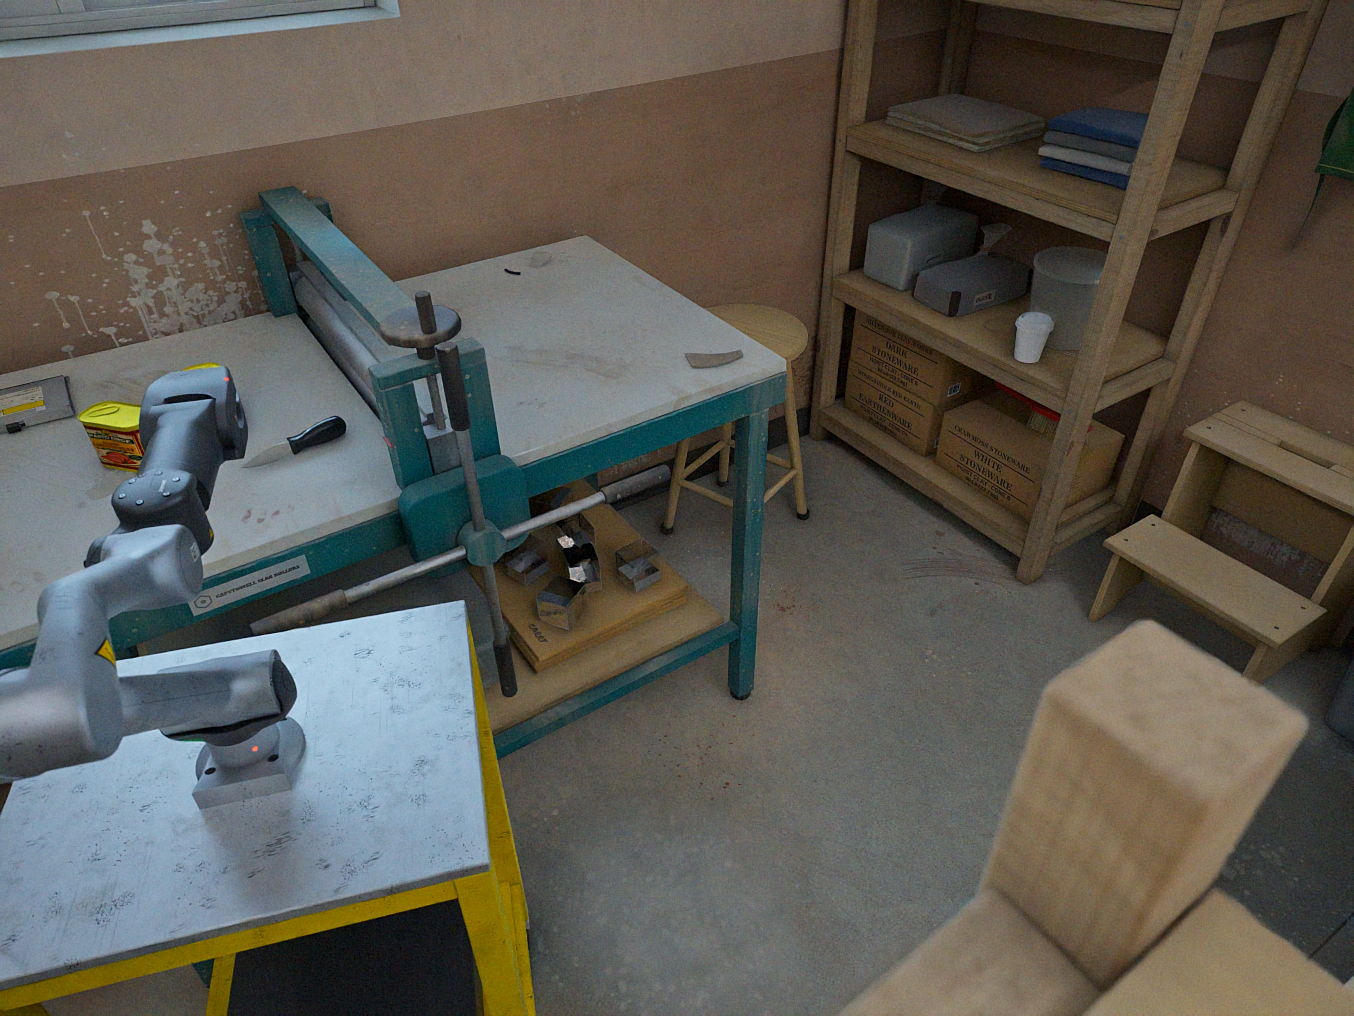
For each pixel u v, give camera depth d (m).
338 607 1.234
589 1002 1.568
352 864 0.888
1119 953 0.214
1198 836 0.186
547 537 2.087
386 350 1.453
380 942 1.325
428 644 1.117
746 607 1.906
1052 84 2.296
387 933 1.335
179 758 0.990
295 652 1.110
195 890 0.871
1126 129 1.914
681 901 1.705
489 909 0.932
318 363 1.619
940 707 2.060
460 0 1.747
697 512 2.637
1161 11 1.635
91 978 0.843
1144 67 2.101
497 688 1.795
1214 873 0.225
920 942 1.641
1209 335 2.184
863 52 2.256
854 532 2.555
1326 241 1.919
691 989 1.582
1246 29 1.911
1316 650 2.177
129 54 1.517
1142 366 2.192
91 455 1.397
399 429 1.244
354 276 1.384
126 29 1.600
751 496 1.732
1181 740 0.190
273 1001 1.265
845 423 2.780
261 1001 1.265
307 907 0.858
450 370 1.148
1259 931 0.220
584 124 2.007
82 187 1.570
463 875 0.888
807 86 2.285
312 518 1.266
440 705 1.041
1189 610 2.295
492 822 1.404
